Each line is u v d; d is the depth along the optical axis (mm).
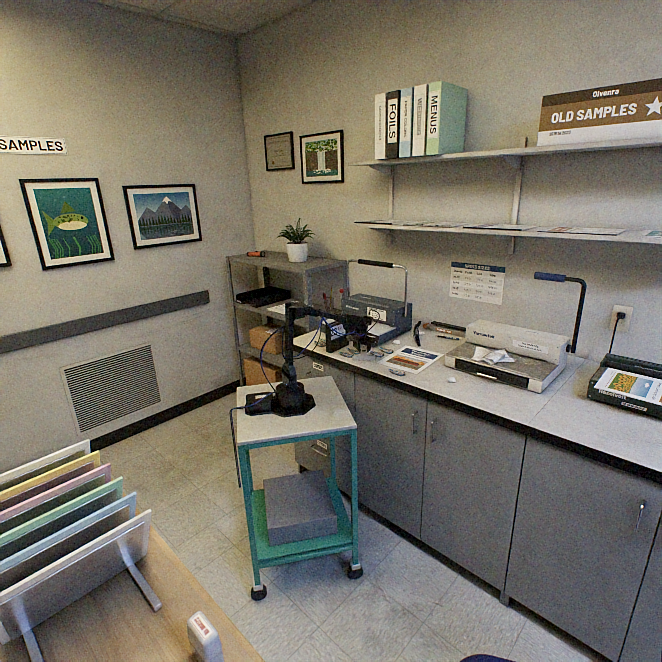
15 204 2313
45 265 2458
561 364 1792
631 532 1308
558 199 1862
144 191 2781
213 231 3219
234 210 3314
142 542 910
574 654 1575
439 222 2226
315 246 3020
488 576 1755
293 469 2657
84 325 2678
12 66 2185
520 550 1611
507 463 1551
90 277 2663
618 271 1775
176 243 3006
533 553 1574
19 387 2507
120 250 2759
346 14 2356
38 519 835
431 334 2332
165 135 2814
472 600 1790
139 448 2932
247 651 775
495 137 1977
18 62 2199
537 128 1846
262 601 1820
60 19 2288
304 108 2752
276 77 2854
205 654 714
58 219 2463
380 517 2251
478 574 1790
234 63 3061
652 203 1638
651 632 1346
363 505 2339
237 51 3055
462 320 2351
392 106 1989
